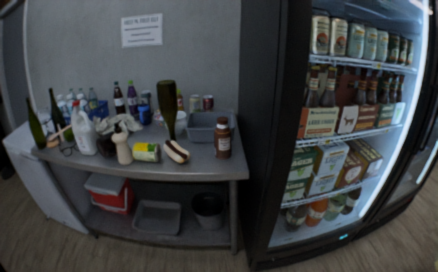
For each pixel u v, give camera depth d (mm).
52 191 600
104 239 820
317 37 472
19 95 926
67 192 731
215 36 1091
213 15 1046
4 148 726
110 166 565
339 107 586
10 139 476
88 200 949
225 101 1241
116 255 734
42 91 947
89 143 578
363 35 487
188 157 650
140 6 947
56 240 544
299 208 750
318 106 570
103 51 990
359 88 577
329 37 492
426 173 870
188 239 865
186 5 999
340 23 458
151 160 617
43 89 945
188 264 839
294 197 673
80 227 736
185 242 840
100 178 906
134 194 1135
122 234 772
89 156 586
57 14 795
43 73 905
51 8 756
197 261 874
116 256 726
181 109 1152
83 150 571
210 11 1034
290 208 792
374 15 724
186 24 1039
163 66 1101
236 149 770
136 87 1114
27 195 710
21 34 748
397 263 583
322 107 559
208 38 1089
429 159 877
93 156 594
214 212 1096
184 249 954
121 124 812
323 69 751
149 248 892
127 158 587
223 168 648
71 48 921
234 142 822
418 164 990
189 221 1002
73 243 631
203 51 1111
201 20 1045
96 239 785
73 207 675
